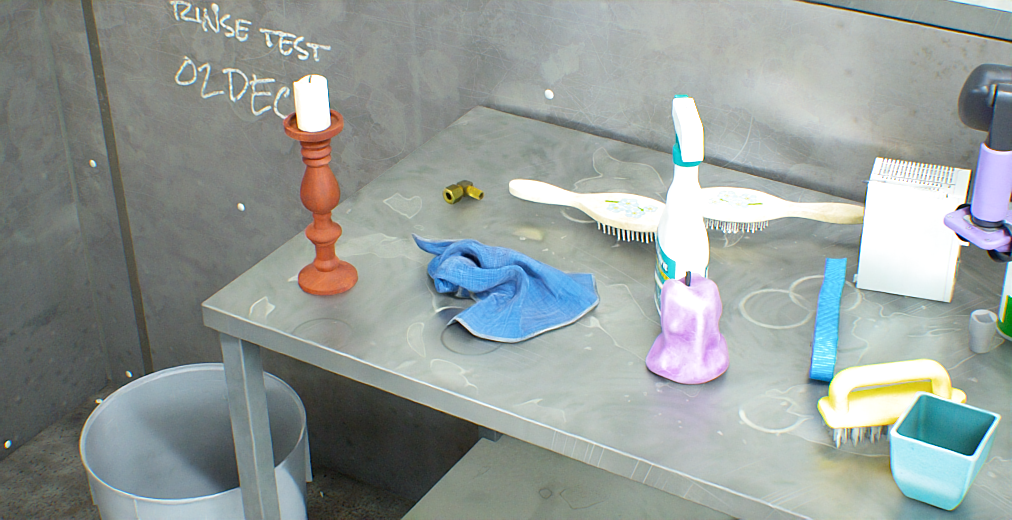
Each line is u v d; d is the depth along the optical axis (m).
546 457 2.679
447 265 1.940
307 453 2.466
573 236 2.102
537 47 2.348
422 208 2.172
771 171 2.235
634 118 2.316
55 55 2.941
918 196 1.890
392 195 2.205
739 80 2.193
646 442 1.725
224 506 2.295
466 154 2.306
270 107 2.703
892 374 1.689
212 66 2.733
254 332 1.947
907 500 1.636
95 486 2.346
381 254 2.070
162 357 3.212
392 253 2.072
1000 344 1.873
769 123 2.200
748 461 1.694
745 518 1.662
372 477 3.037
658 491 2.599
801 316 1.931
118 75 2.874
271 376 2.522
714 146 2.266
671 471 1.686
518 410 1.777
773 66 2.154
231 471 2.649
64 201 3.085
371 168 2.648
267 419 2.090
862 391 1.738
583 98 2.348
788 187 2.207
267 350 3.022
